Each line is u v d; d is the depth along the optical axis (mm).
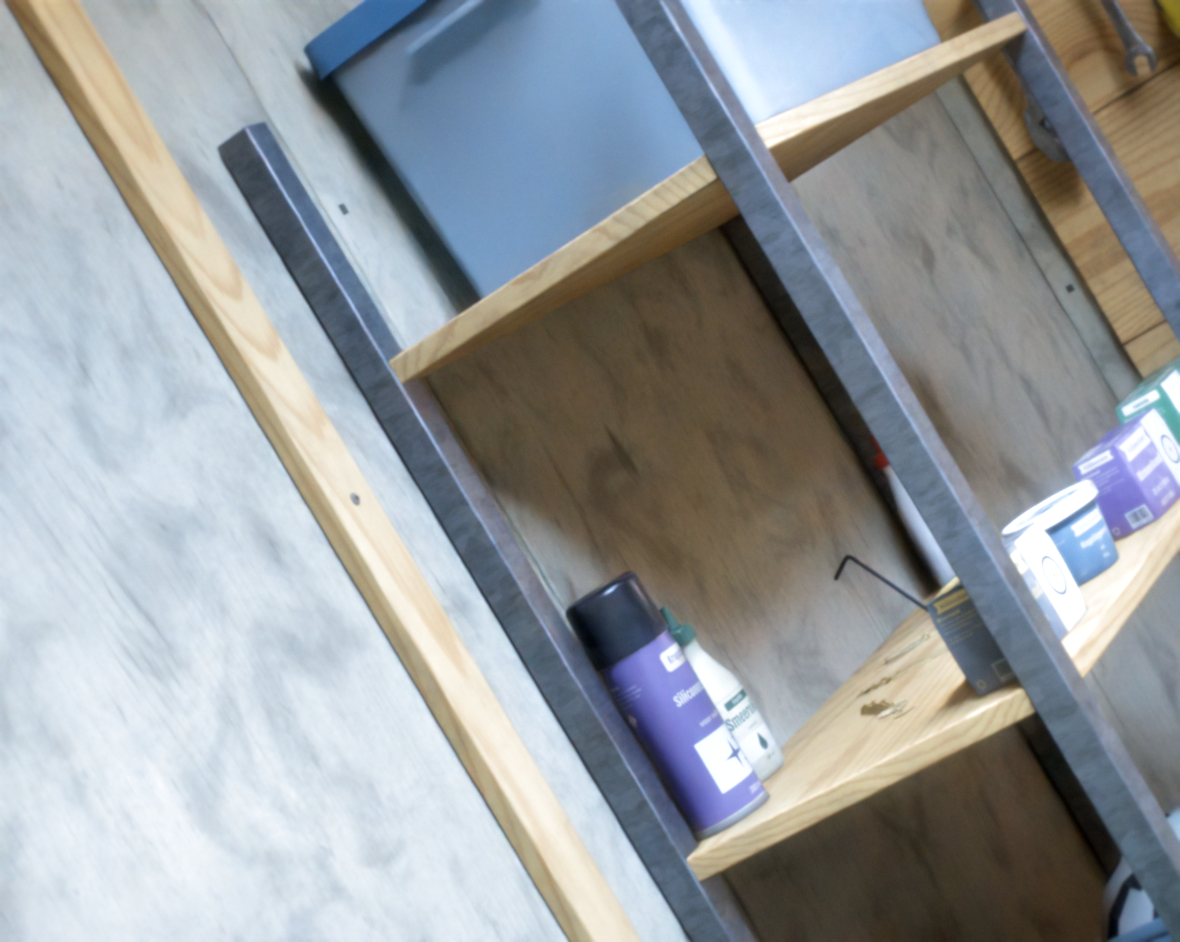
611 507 1870
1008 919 2055
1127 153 2693
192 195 1616
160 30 1702
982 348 2553
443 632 1612
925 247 2557
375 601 1589
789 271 1564
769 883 1806
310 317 1686
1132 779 1570
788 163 1881
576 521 1825
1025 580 1640
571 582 1784
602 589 1703
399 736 1559
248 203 1690
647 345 2023
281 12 1828
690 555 1927
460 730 1588
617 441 1920
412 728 1573
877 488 2226
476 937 1529
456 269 1853
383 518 1617
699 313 2116
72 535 1417
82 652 1381
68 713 1353
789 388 2182
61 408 1457
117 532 1446
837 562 2105
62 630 1377
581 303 1972
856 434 2216
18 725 1321
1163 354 2728
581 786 1683
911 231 2548
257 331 1604
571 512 1825
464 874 1548
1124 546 1848
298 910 1421
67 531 1415
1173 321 2096
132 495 1470
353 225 1775
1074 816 2226
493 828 1590
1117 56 2674
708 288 2149
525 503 1784
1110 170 2086
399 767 1546
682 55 1557
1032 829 2160
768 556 2020
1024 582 1578
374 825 1504
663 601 1867
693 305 2114
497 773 1589
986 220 2722
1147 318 2725
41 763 1322
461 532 1686
